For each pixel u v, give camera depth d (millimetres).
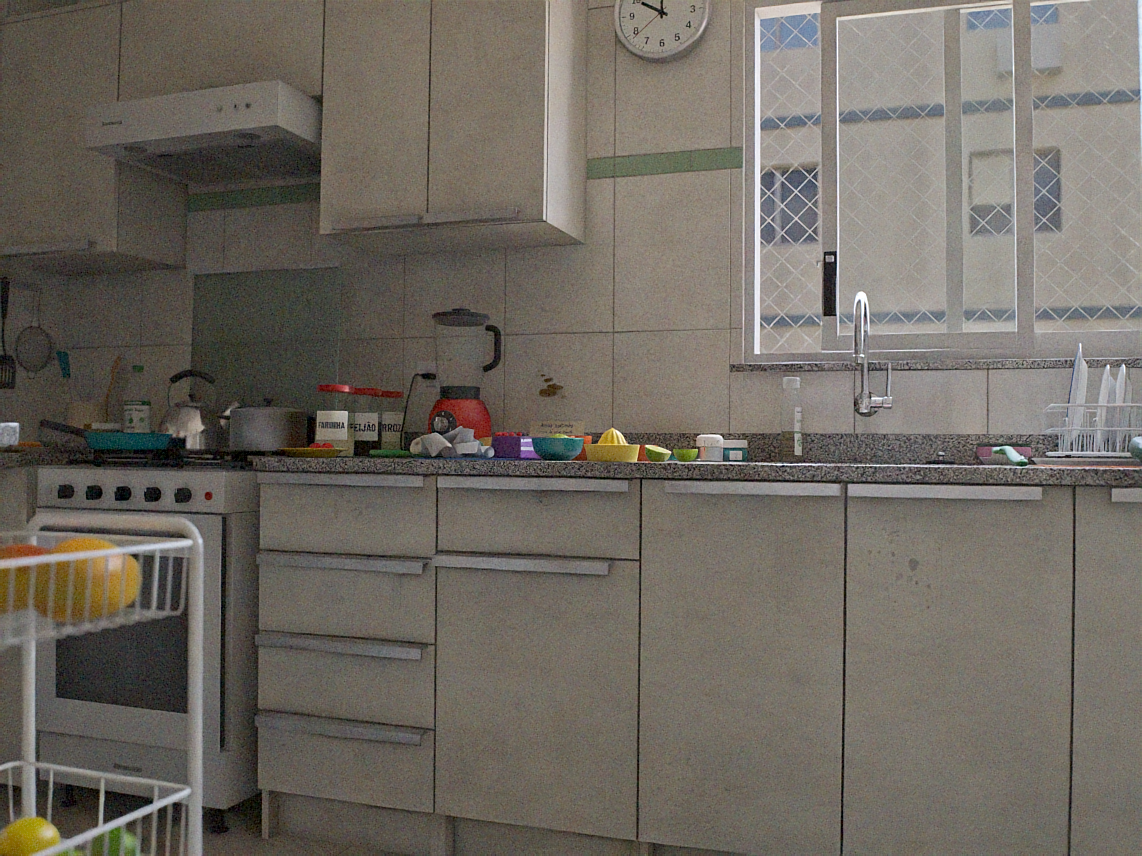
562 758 2198
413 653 2277
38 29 3050
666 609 2134
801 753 2041
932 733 1963
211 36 2845
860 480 1993
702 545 2113
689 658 2116
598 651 2178
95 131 2781
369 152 2676
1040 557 1910
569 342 2822
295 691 2410
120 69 2944
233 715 2471
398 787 2320
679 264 2729
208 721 2433
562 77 2634
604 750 2169
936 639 1965
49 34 3035
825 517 2037
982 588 1941
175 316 3239
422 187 2625
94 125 2782
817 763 2030
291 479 2385
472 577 2273
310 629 2400
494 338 2707
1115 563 1869
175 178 3113
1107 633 1870
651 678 2141
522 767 2226
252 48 2800
